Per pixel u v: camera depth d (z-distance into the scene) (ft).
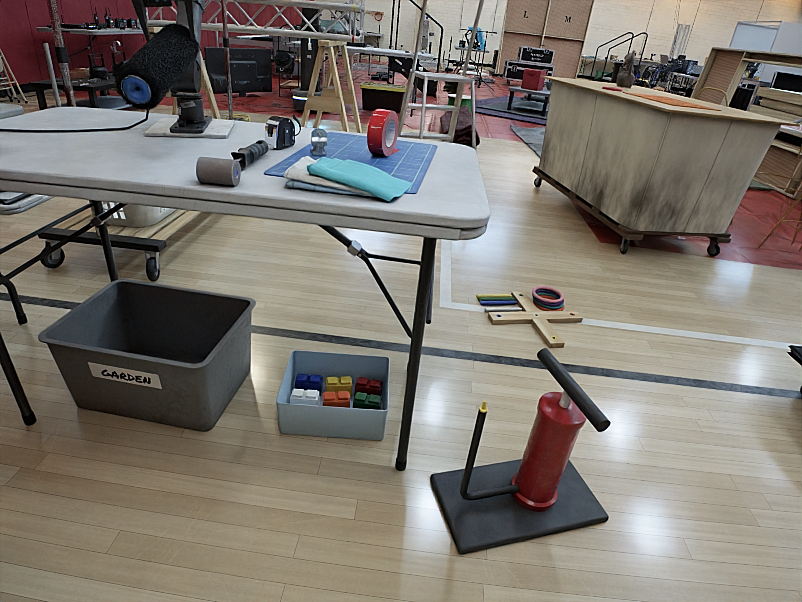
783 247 10.123
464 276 7.448
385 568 3.335
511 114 23.274
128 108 16.905
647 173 8.046
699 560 3.564
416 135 10.267
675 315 6.967
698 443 4.681
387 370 4.841
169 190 2.694
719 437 4.779
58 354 3.982
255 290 6.513
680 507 3.988
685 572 3.471
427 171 3.400
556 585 3.323
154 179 2.745
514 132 18.992
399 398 4.896
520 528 3.624
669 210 8.425
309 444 4.260
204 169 2.663
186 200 2.724
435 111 22.048
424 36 56.120
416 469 4.126
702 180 8.160
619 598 3.269
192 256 7.224
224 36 9.226
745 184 8.340
